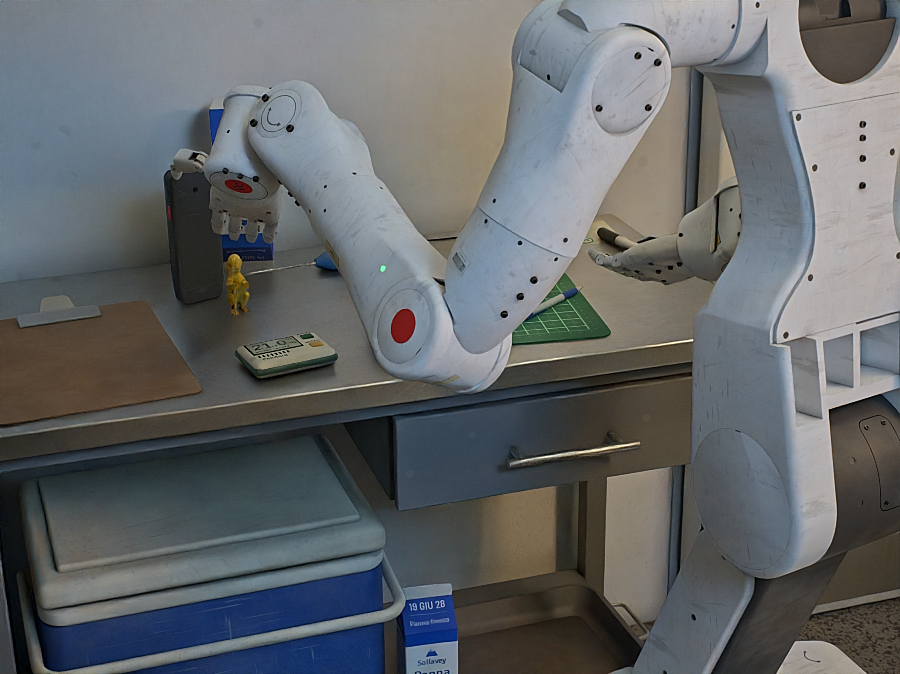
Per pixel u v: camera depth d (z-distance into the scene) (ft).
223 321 6.384
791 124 4.339
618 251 7.144
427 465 6.078
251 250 6.810
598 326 6.258
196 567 6.139
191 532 6.283
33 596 6.786
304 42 6.981
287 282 6.812
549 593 7.841
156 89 6.850
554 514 8.296
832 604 8.743
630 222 7.818
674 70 7.598
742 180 4.628
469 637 7.676
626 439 6.325
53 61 6.672
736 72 4.355
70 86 6.731
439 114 7.301
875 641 8.550
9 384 5.783
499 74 7.324
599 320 6.320
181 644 6.242
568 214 4.091
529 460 6.050
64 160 6.834
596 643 7.612
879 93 4.473
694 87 7.650
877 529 4.737
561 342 6.124
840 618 8.770
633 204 7.788
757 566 4.712
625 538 8.497
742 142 4.539
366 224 4.551
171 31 6.782
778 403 4.475
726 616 5.083
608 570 8.537
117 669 6.030
